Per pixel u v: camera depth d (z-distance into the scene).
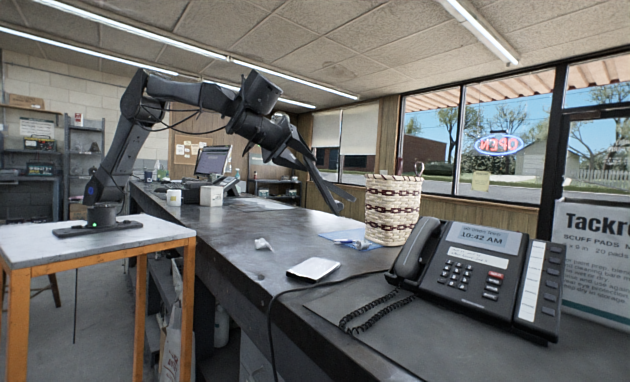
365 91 4.761
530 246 0.503
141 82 0.637
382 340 0.386
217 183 2.077
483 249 0.531
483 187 3.783
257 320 0.564
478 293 0.466
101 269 2.952
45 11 2.763
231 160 6.084
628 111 2.790
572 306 0.504
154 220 0.921
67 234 0.682
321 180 0.653
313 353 0.409
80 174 4.200
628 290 0.460
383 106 5.003
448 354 0.365
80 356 1.684
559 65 3.159
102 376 1.540
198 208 1.391
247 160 6.329
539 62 3.215
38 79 4.108
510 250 0.506
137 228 0.804
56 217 3.810
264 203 1.701
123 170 0.729
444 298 0.483
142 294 1.012
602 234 0.478
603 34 2.586
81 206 4.195
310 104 5.786
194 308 0.969
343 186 5.769
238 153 6.176
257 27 2.751
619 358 0.389
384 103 4.986
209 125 5.718
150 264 1.882
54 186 3.773
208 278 0.816
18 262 0.524
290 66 3.788
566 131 3.125
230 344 1.100
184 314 0.816
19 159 4.048
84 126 4.447
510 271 0.477
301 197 6.959
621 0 2.118
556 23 2.425
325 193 0.645
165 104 0.710
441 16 2.384
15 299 0.526
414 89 4.488
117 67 4.275
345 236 0.983
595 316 0.485
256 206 1.560
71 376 1.537
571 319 0.485
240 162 6.223
